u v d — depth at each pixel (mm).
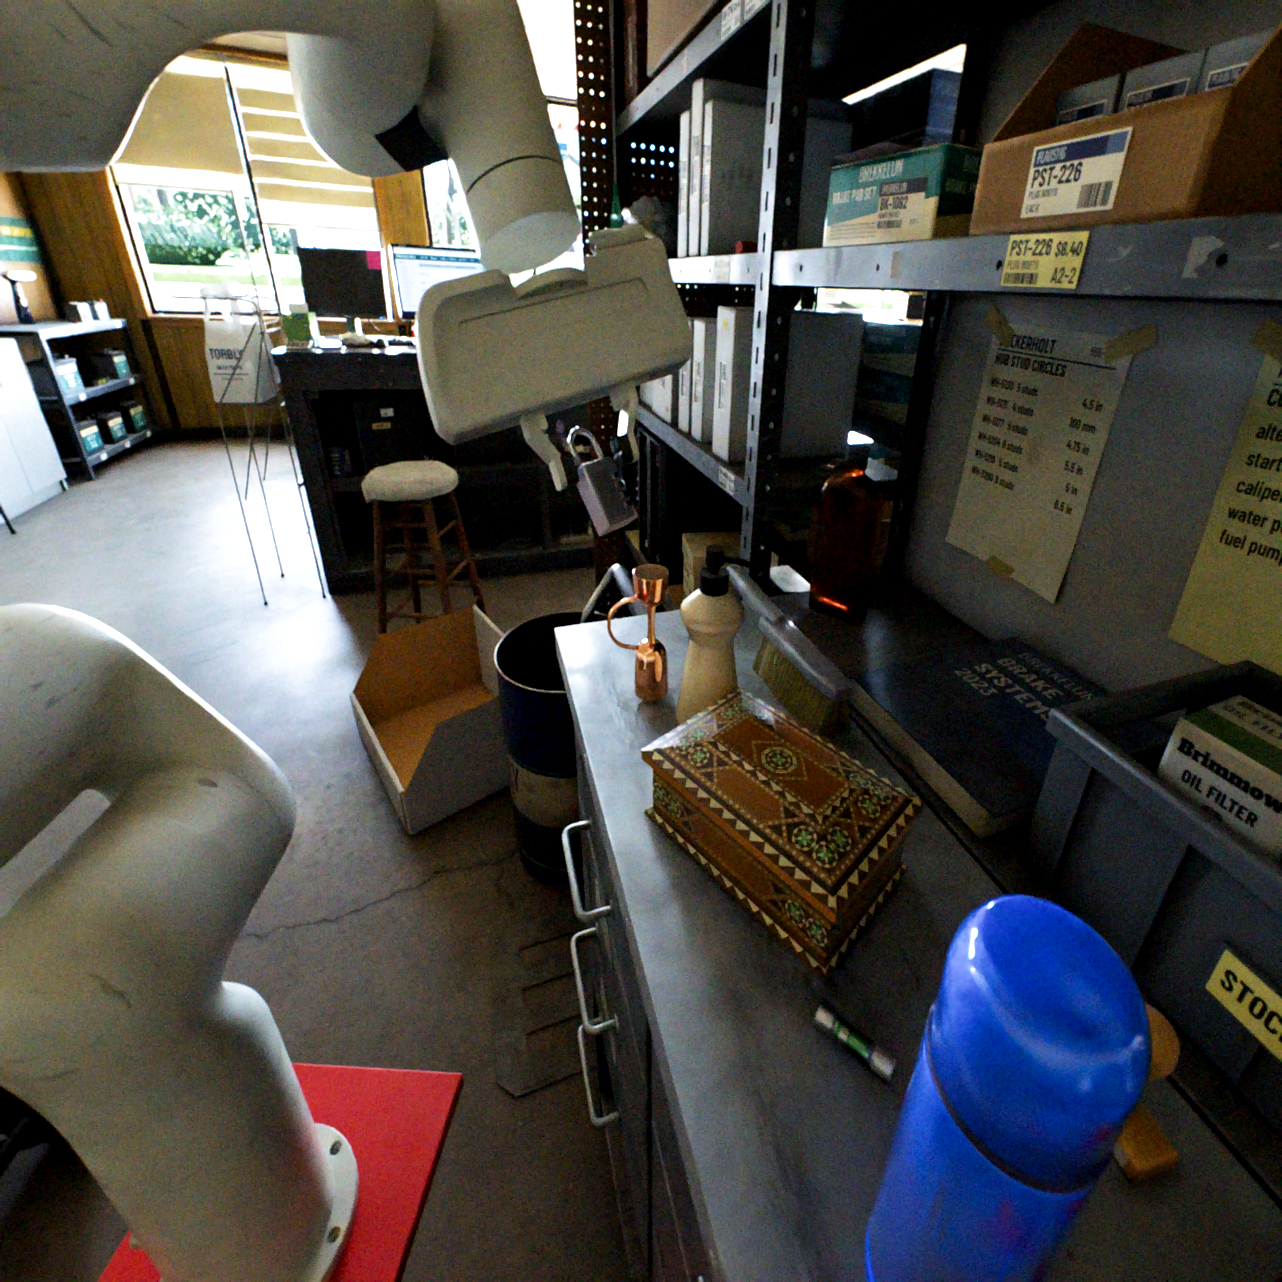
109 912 286
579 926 1549
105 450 4695
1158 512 617
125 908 290
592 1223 1065
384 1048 1292
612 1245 1042
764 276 765
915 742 597
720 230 966
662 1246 551
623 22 1327
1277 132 324
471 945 1499
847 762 502
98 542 3527
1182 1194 324
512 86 362
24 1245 1013
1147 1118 337
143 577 3162
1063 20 657
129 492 4307
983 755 577
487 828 1818
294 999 1371
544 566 3441
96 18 253
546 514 3365
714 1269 305
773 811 446
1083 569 703
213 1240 358
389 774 1782
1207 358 562
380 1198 460
